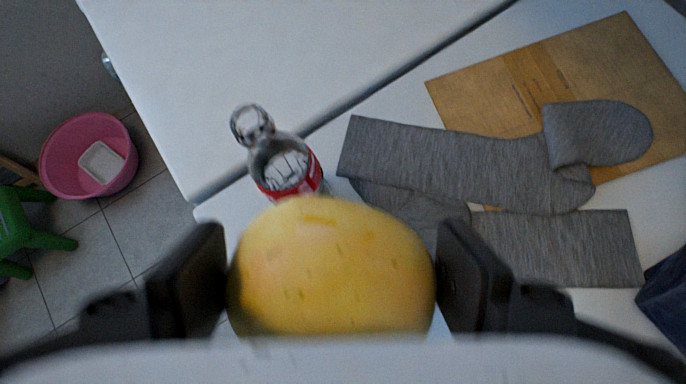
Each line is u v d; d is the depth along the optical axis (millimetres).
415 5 422
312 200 119
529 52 389
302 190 265
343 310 98
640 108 362
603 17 397
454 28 410
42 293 1244
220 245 116
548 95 374
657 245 328
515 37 399
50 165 1273
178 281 84
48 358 68
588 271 325
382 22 419
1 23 977
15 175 1271
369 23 420
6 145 1275
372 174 363
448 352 53
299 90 403
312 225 107
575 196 341
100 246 1274
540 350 54
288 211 115
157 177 1330
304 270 100
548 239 335
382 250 106
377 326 100
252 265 105
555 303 79
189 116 405
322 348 54
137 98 417
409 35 411
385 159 367
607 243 330
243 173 399
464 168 357
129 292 81
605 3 402
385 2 426
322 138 384
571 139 342
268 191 260
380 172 363
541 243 335
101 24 452
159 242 1261
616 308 317
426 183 356
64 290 1241
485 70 387
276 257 103
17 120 1223
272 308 99
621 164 348
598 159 346
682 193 339
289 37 424
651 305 282
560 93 373
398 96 391
